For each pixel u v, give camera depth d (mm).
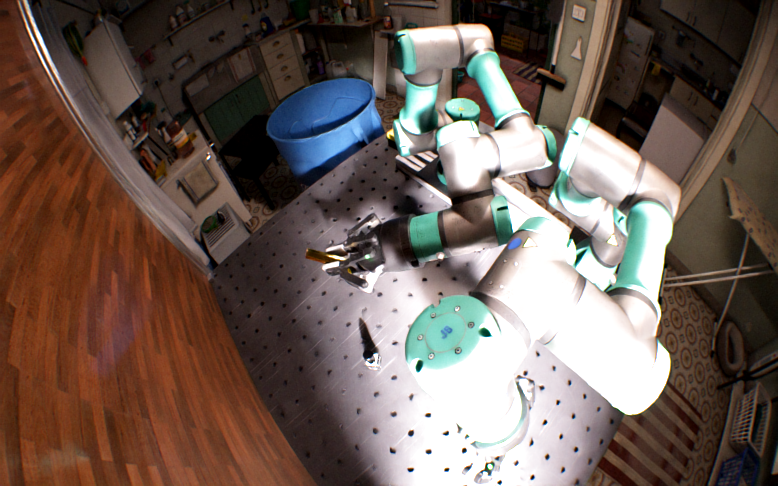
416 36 356
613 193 244
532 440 417
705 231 933
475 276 631
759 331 552
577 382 455
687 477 522
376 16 2101
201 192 1440
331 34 2812
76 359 120
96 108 610
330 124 1686
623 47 1821
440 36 358
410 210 762
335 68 3263
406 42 356
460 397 141
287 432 478
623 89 2147
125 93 891
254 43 2344
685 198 997
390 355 557
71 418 78
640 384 121
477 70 374
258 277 702
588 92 1266
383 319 603
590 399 427
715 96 1094
